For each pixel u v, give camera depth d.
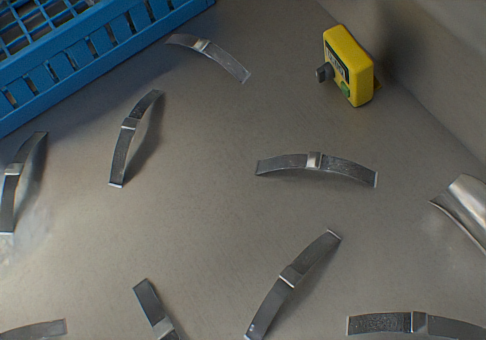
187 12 0.926
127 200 0.788
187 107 0.850
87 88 0.900
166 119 0.846
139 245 0.751
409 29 0.722
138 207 0.780
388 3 0.734
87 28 0.842
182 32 0.927
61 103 0.893
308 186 0.755
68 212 0.793
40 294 0.739
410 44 0.737
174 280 0.720
